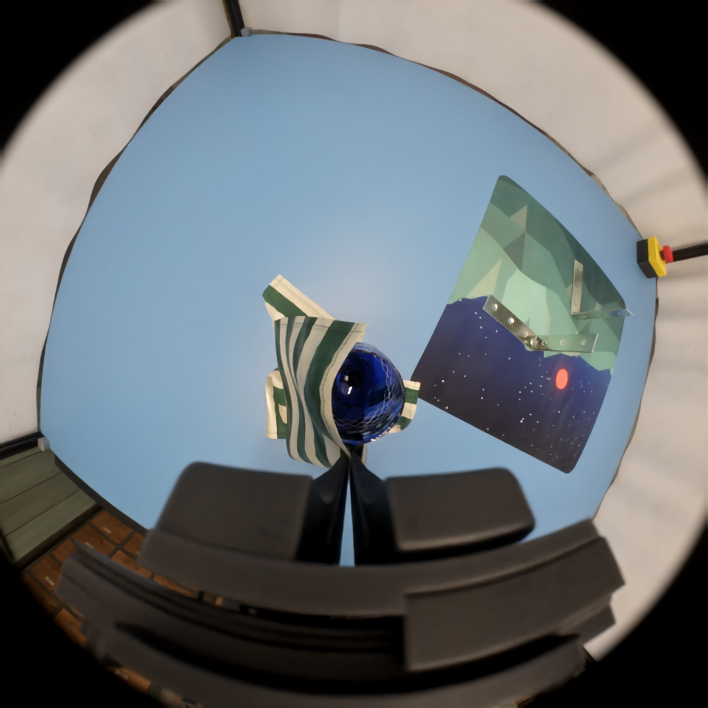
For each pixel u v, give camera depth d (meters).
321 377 0.126
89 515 0.739
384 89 0.257
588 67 0.108
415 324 0.271
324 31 0.232
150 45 0.129
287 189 0.255
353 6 0.165
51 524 0.355
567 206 0.284
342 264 0.263
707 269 0.168
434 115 0.263
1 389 0.153
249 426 0.262
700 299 0.193
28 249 0.158
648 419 0.289
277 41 0.237
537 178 0.278
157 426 0.253
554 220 0.281
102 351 0.244
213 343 0.256
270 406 0.256
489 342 0.277
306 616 0.050
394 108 0.259
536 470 0.292
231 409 0.260
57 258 0.218
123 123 0.197
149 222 0.243
